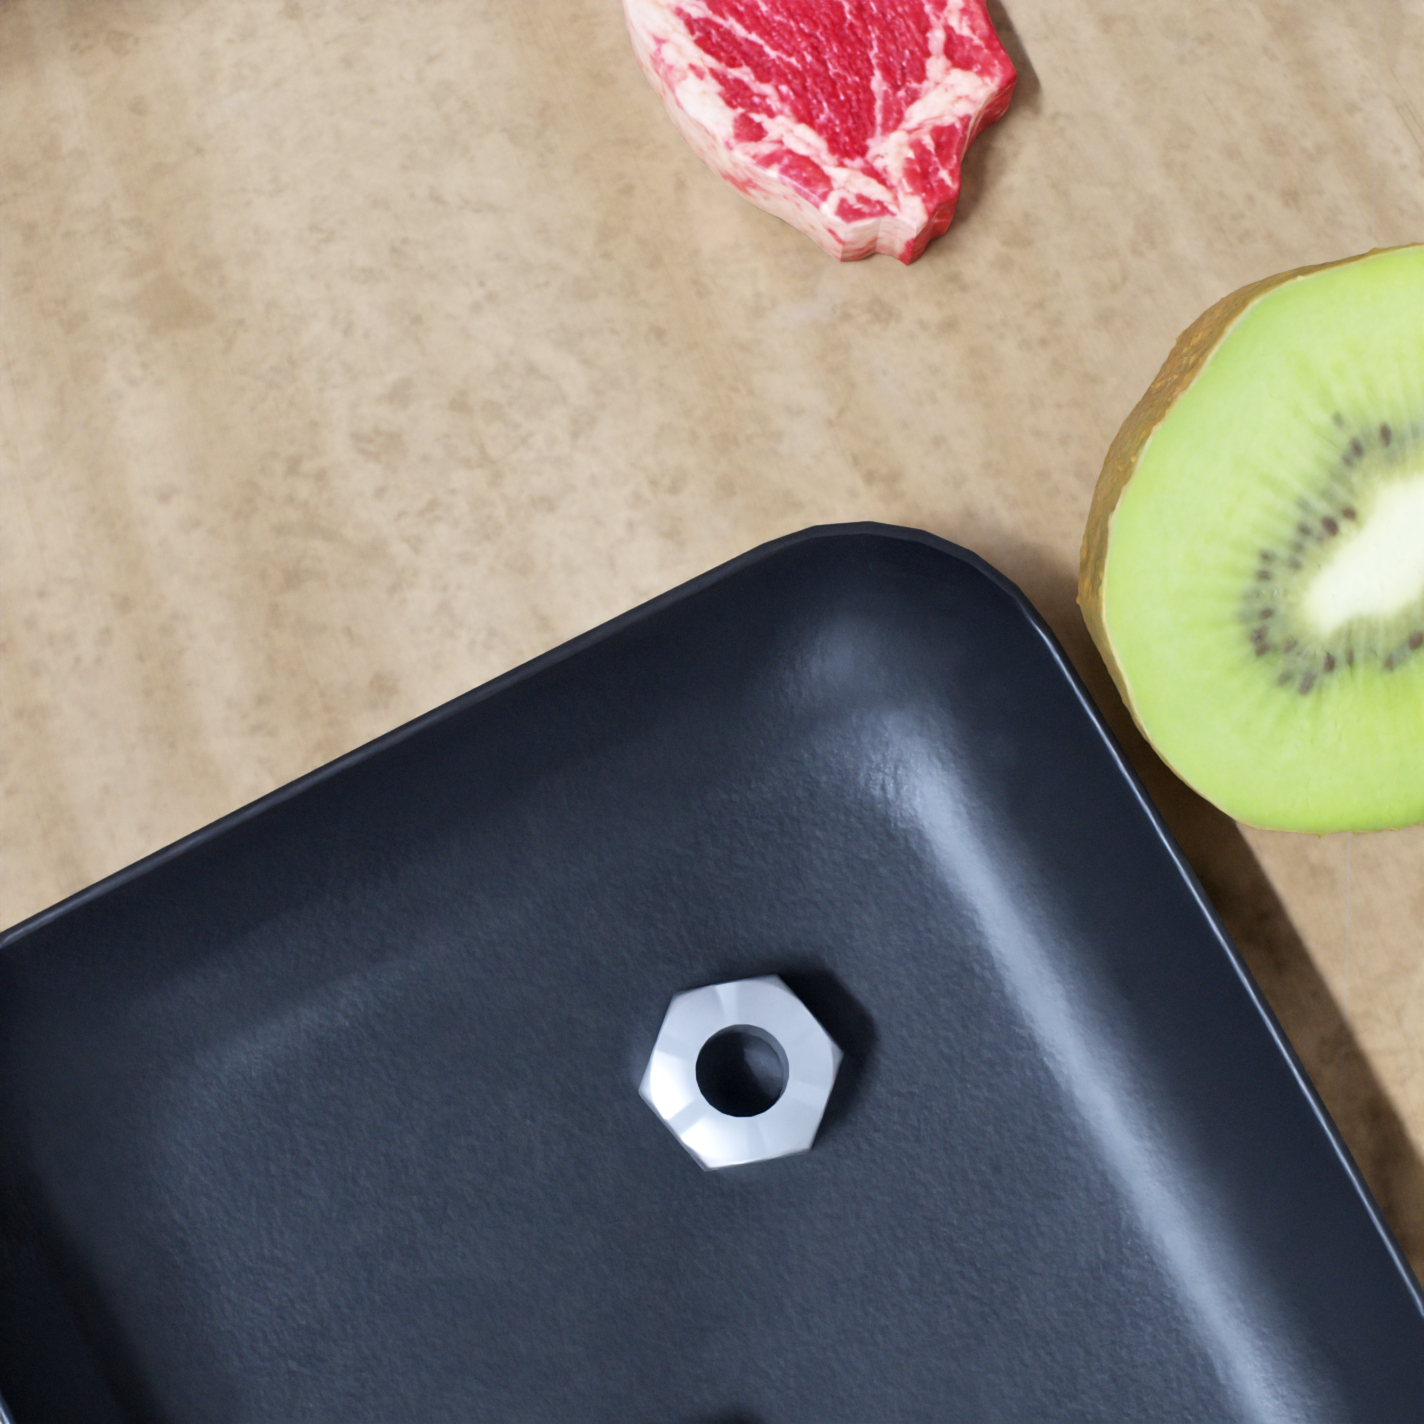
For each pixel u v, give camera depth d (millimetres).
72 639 197
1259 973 191
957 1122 184
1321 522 166
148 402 205
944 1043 186
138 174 212
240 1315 177
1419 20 223
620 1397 176
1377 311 162
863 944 188
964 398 207
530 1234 180
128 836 192
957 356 208
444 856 185
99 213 211
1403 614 169
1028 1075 185
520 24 218
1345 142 218
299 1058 184
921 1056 185
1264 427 164
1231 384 163
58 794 193
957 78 207
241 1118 182
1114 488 168
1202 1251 179
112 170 212
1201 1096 178
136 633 198
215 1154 181
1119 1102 183
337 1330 177
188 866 171
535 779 186
